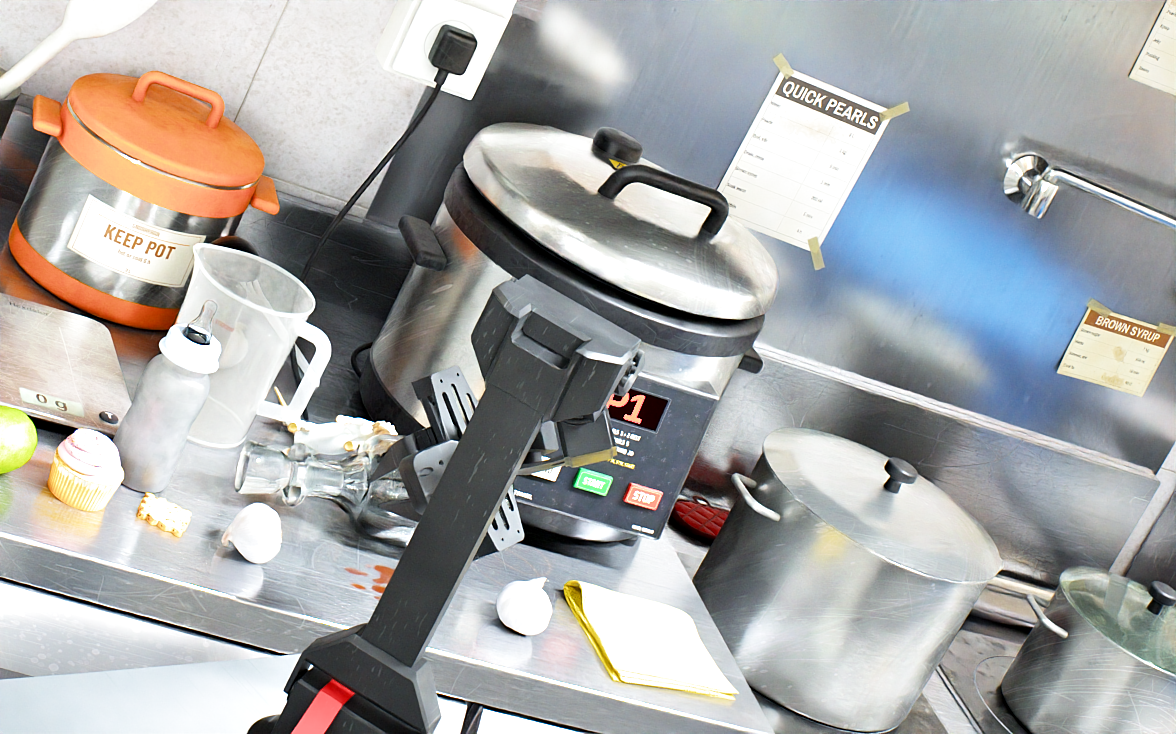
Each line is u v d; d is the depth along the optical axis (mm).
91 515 2043
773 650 2448
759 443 2870
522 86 2662
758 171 2751
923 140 2776
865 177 2781
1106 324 2919
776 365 2833
